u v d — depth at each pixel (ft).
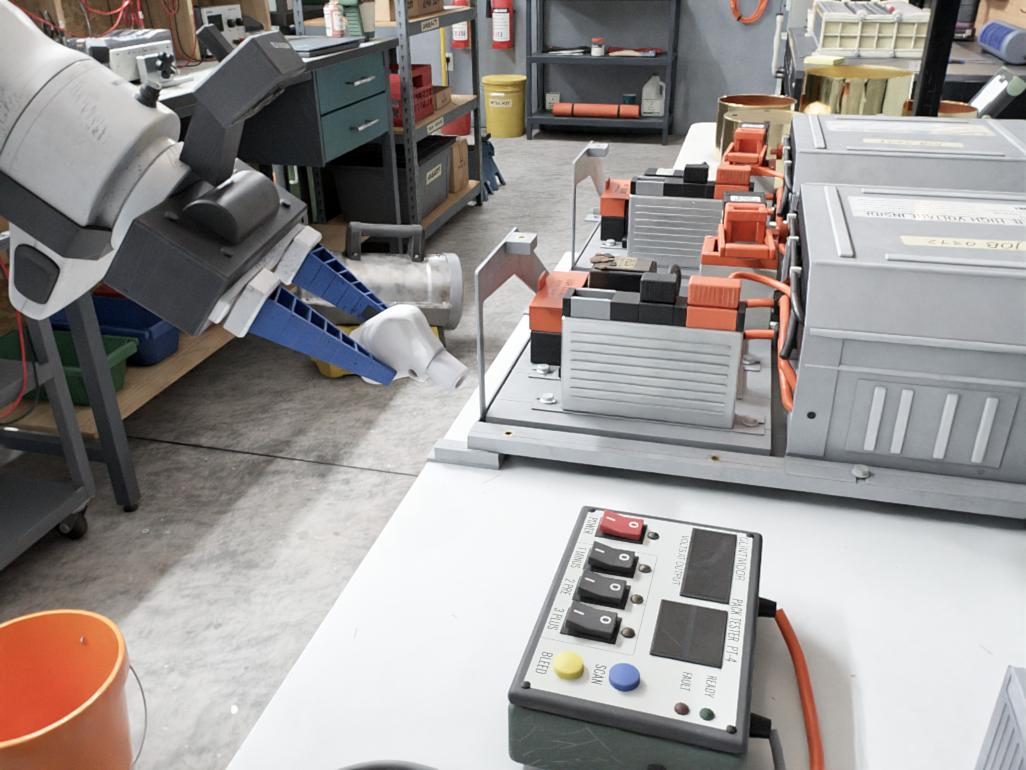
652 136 19.330
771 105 6.160
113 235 1.449
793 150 3.813
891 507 2.348
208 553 6.213
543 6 18.935
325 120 8.981
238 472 7.166
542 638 1.643
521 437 2.509
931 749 1.646
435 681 1.812
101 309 8.054
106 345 7.224
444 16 11.811
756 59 18.387
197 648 5.372
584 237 12.768
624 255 3.919
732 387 2.437
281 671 5.194
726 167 3.552
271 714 1.739
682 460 2.388
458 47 19.320
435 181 12.539
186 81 7.058
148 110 1.429
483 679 1.816
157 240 1.320
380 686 1.802
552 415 2.600
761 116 5.426
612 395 2.544
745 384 2.767
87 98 1.375
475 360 9.041
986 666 1.832
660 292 2.385
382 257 8.498
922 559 2.150
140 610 5.687
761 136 4.089
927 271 2.194
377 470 7.165
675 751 1.469
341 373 8.610
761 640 1.908
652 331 2.423
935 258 2.248
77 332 5.988
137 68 6.657
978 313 2.142
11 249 1.464
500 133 19.309
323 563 6.098
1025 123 3.905
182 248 1.327
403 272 8.435
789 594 2.041
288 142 9.037
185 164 1.450
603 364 2.500
